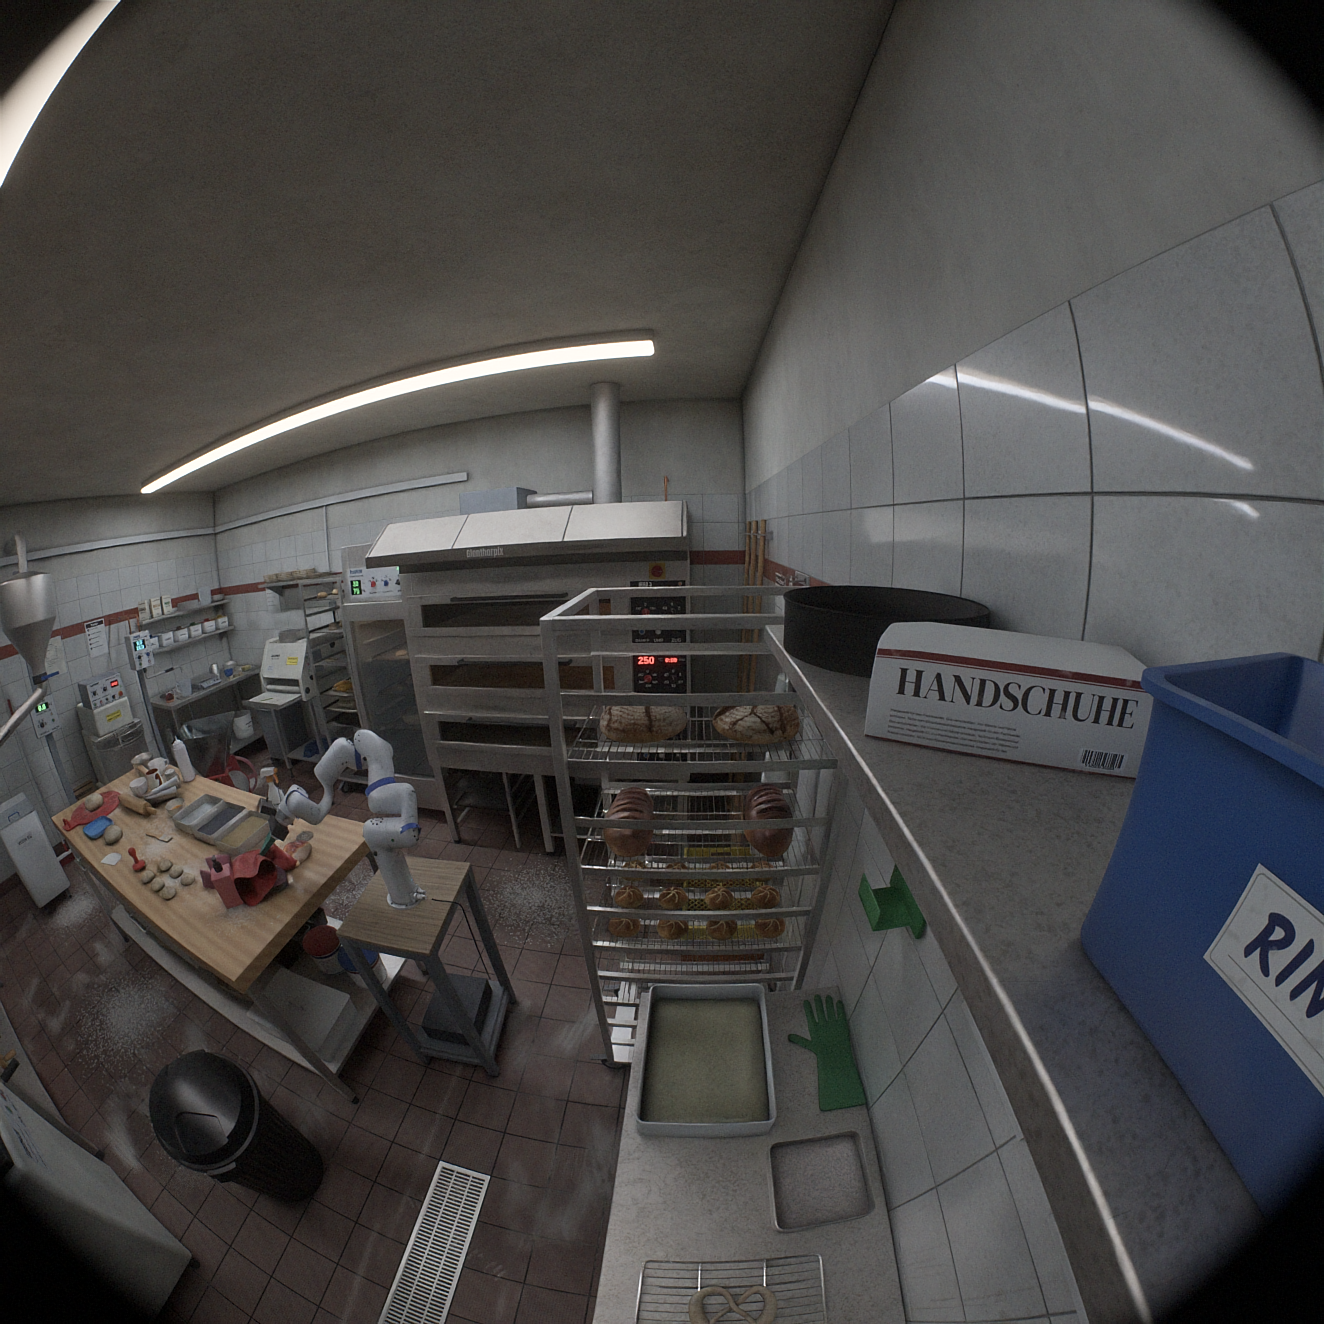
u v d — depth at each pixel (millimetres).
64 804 1490
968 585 540
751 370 2385
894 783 251
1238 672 87
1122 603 265
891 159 442
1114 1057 54
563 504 2836
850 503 1016
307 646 2974
